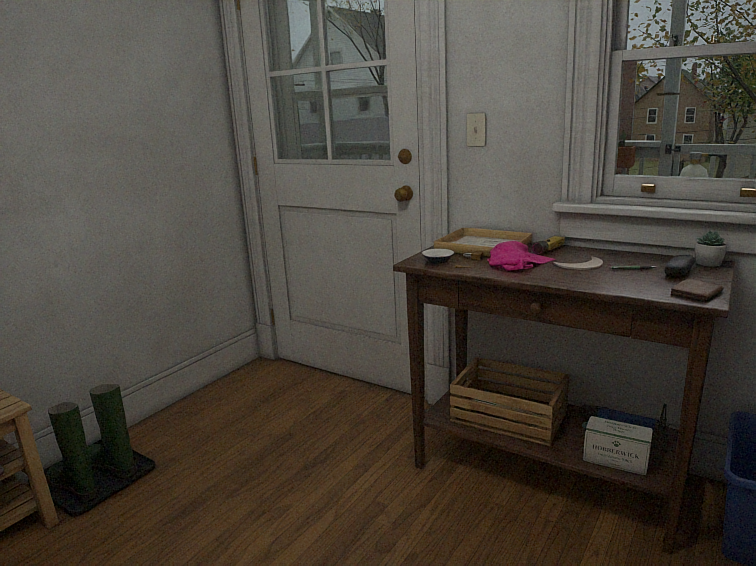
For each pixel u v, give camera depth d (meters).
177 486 2.040
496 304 1.702
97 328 2.284
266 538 1.769
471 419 1.960
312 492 1.975
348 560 1.665
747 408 1.800
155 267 2.481
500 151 2.027
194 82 2.521
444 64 2.033
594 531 1.719
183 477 2.090
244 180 2.785
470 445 2.197
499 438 1.890
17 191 1.955
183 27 2.432
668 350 1.893
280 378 2.831
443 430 1.971
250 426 2.412
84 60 2.090
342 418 2.438
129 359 2.429
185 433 2.381
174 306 2.595
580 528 1.736
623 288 1.498
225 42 2.592
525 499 1.880
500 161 2.038
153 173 2.409
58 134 2.048
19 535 1.817
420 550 1.689
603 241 1.913
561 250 1.896
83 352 2.245
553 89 1.862
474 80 2.005
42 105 1.986
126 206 2.323
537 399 2.073
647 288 1.488
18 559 1.714
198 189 2.622
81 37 2.067
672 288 1.431
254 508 1.908
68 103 2.063
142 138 2.342
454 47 2.010
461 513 1.834
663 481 1.627
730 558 1.569
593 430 1.705
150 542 1.771
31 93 1.948
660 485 1.611
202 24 2.512
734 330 1.759
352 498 1.934
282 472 2.093
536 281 1.593
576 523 1.757
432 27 2.019
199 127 2.578
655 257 1.761
